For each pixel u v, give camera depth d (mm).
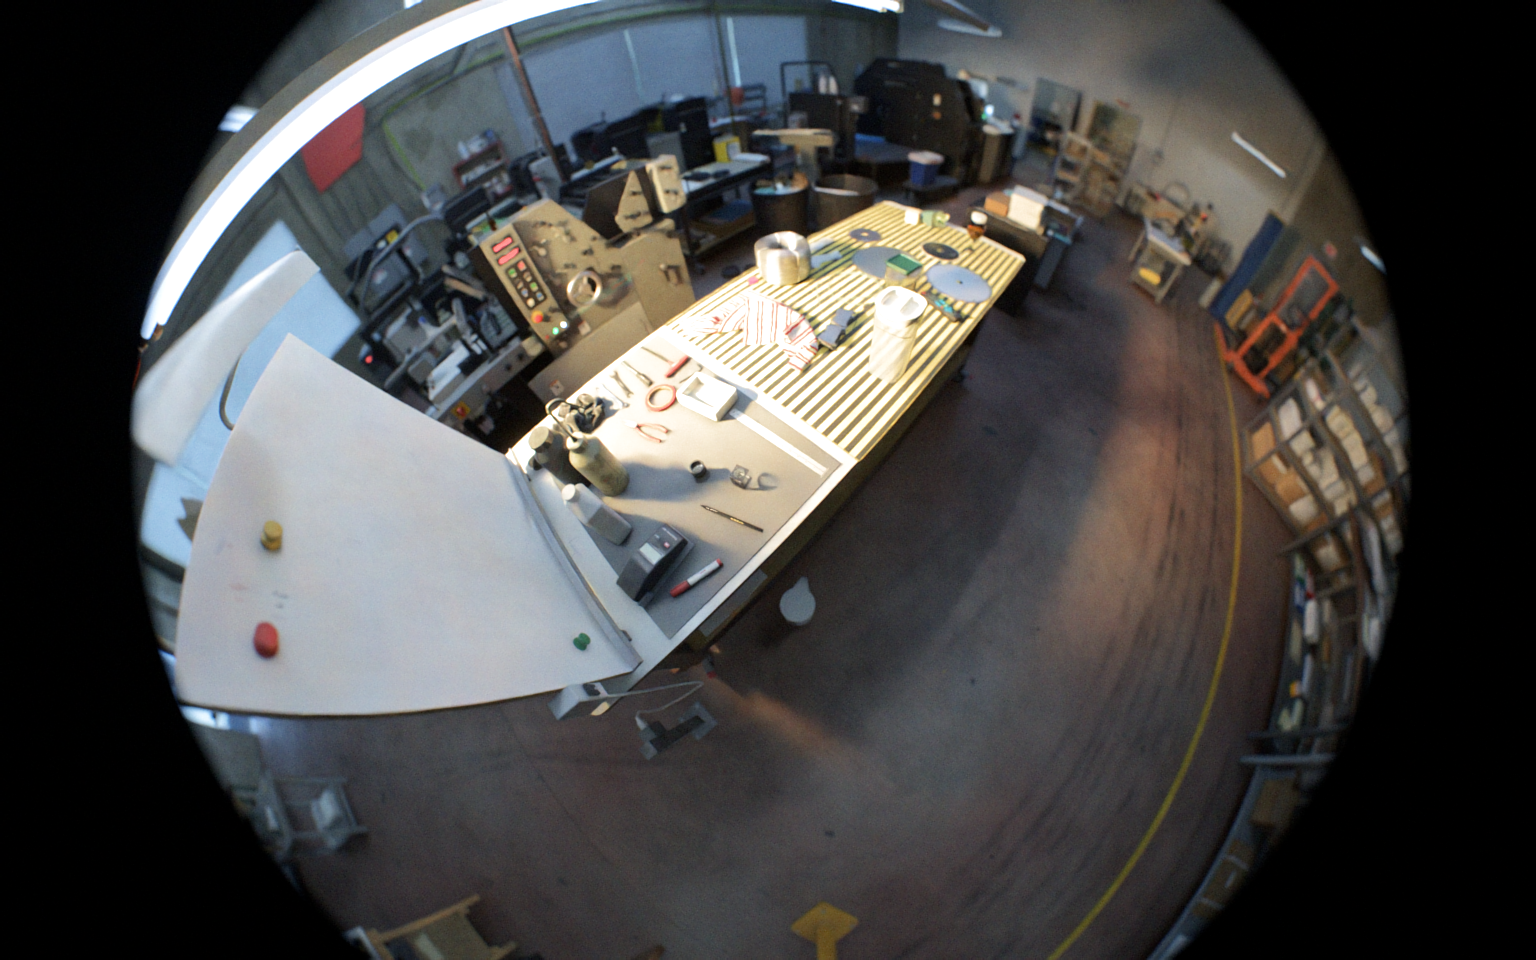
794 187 2615
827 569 1656
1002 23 2974
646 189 1499
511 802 1054
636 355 1156
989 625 1414
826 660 1442
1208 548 1282
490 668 348
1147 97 2132
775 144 4830
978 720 1197
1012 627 1387
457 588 407
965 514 1711
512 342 1459
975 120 3204
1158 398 1931
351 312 2199
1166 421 1816
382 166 1560
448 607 363
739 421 969
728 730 1310
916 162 3186
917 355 1041
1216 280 2230
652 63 2948
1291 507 1020
